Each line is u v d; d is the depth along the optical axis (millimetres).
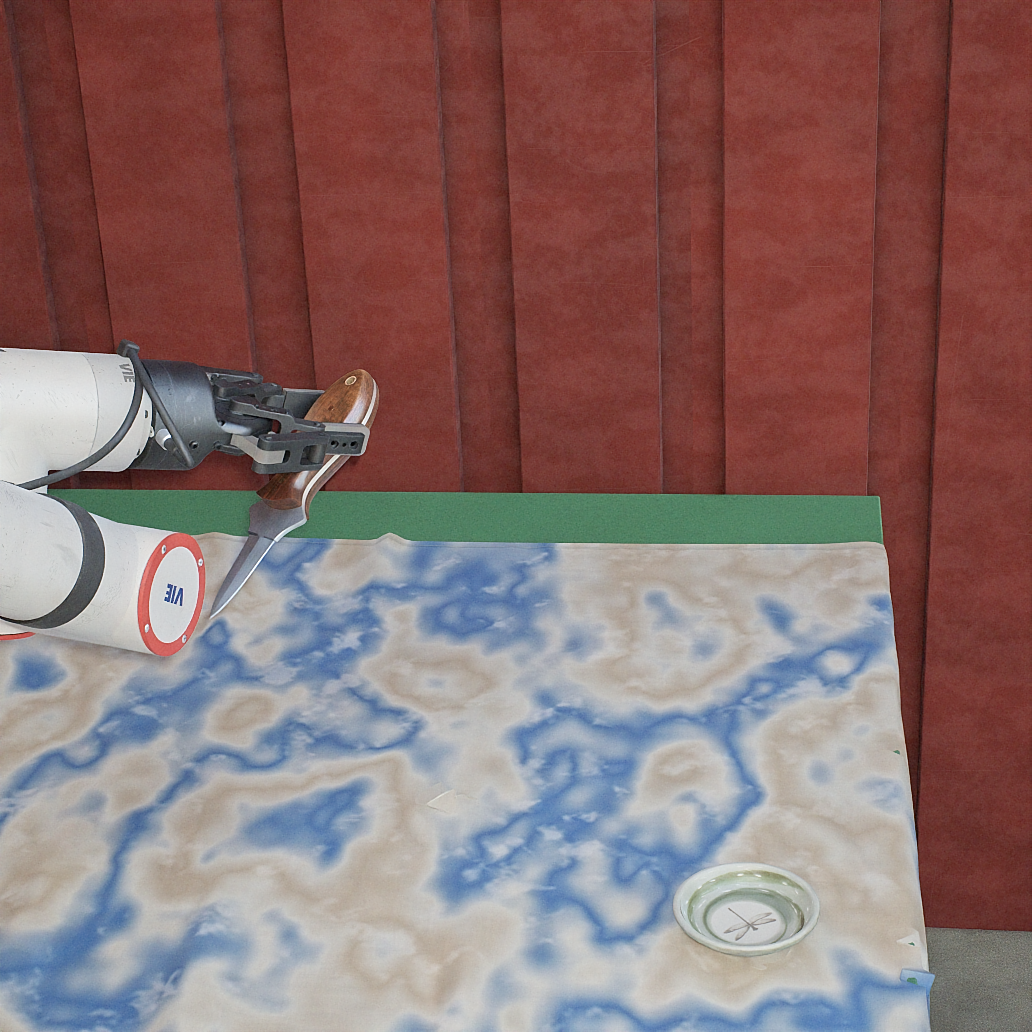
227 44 2148
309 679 1849
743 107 2093
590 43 2084
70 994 1506
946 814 2407
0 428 1479
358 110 2141
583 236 2169
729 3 2052
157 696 1835
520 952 1525
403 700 1814
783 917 1531
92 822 1682
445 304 2218
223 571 2018
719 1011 1462
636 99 2102
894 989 1471
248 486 2337
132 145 2186
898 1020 1445
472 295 2231
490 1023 1462
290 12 2107
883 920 1536
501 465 2310
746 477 2260
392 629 1914
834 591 1939
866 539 2021
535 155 2139
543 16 2079
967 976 2511
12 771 1747
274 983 1507
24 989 1507
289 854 1635
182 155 2184
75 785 1726
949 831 2416
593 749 1739
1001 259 2126
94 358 1536
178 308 2257
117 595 1424
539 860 1616
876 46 2052
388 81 2125
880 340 2198
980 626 2302
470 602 1950
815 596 1933
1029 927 2457
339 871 1614
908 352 2200
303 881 1606
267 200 2214
